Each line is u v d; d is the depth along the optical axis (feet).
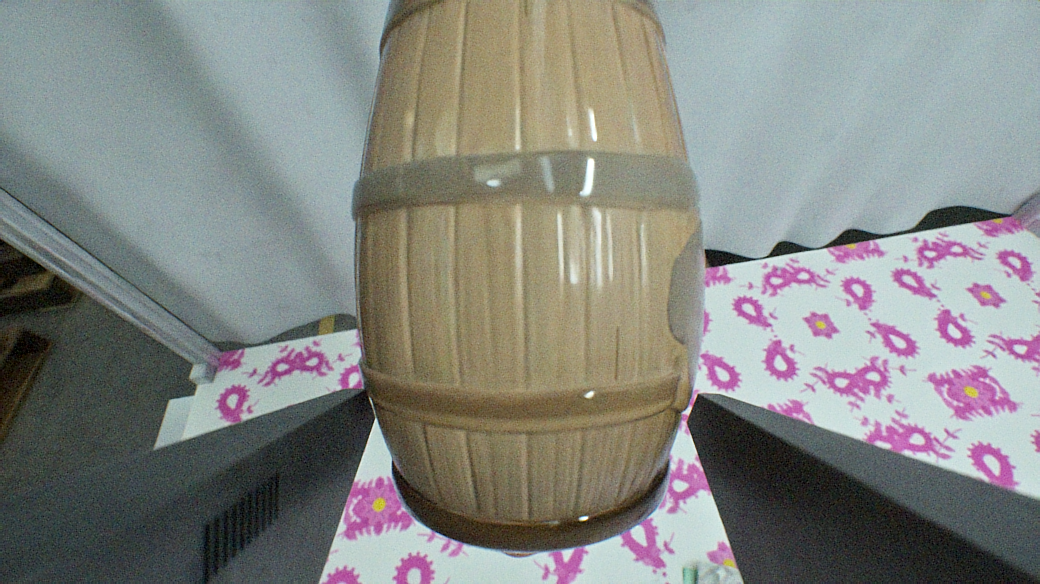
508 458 0.239
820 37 1.155
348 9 0.909
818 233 1.784
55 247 1.141
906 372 1.510
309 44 0.986
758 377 1.533
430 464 0.260
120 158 1.094
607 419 0.236
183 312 1.579
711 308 1.709
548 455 0.238
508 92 0.228
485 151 0.226
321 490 0.256
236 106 0.995
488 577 1.240
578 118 0.230
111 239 1.246
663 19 1.025
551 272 0.222
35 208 1.152
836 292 1.715
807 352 1.576
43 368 5.003
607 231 0.229
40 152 1.007
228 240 1.377
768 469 0.230
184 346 1.549
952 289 1.690
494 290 0.224
